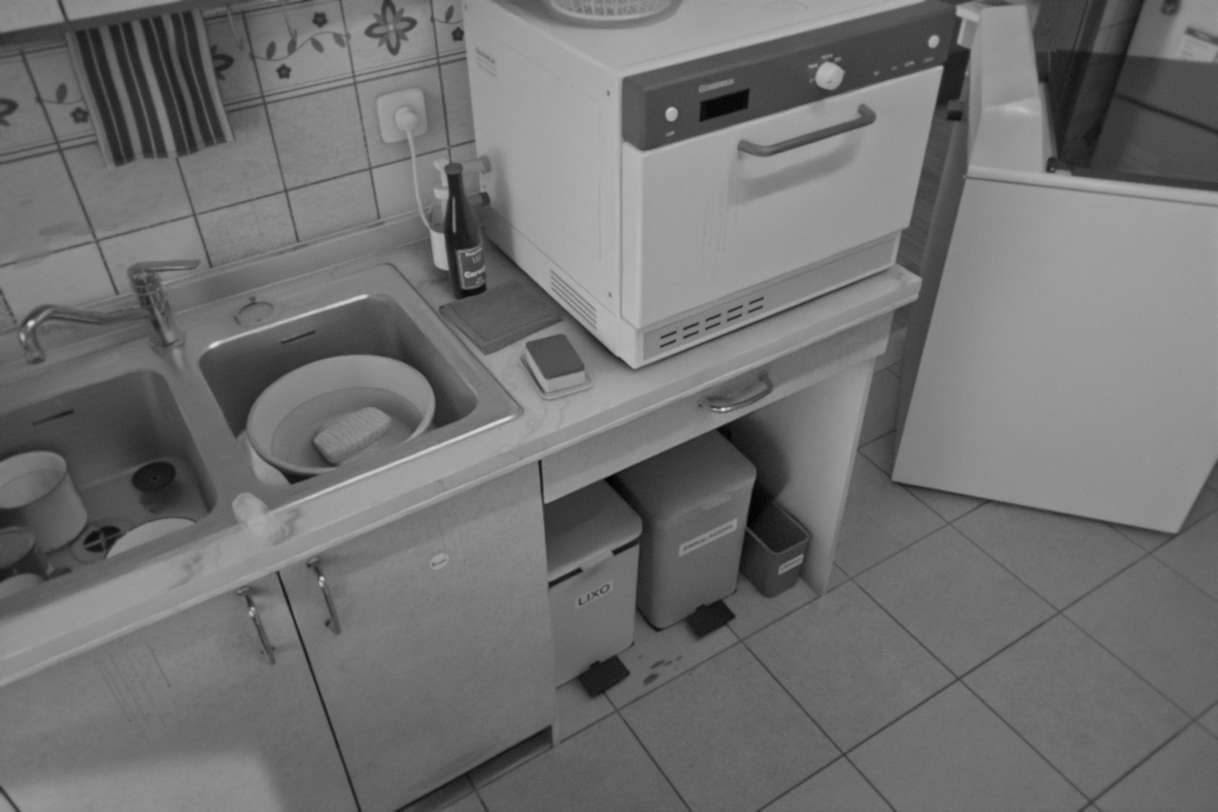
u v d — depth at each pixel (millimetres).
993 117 1922
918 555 2369
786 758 1960
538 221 1549
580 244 1446
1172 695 2060
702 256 1383
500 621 1616
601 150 1297
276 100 1531
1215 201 1875
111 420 1512
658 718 2034
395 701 1581
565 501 1937
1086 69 2310
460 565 1483
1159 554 2361
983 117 1927
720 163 1303
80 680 1212
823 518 2146
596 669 2082
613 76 1207
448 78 1665
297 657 1400
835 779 1924
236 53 1460
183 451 1571
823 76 1295
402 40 1586
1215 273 1961
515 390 1442
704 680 2104
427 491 1301
